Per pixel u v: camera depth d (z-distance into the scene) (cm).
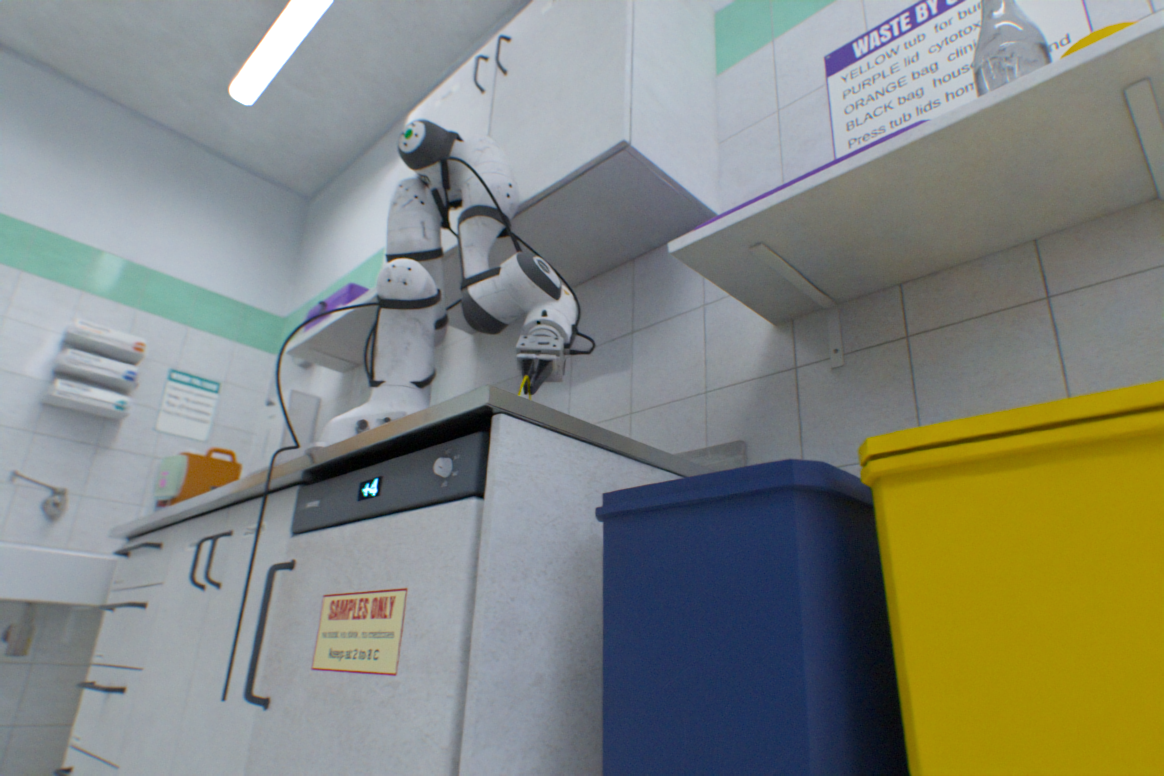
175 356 301.2
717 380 141.0
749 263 114.9
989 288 108.4
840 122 137.1
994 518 54.5
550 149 149.5
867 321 121.4
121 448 279.3
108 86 298.6
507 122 166.7
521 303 126.9
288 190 356.2
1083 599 49.3
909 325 115.8
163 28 269.5
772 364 132.7
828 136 138.5
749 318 139.7
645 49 145.1
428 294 133.0
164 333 300.0
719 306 146.1
